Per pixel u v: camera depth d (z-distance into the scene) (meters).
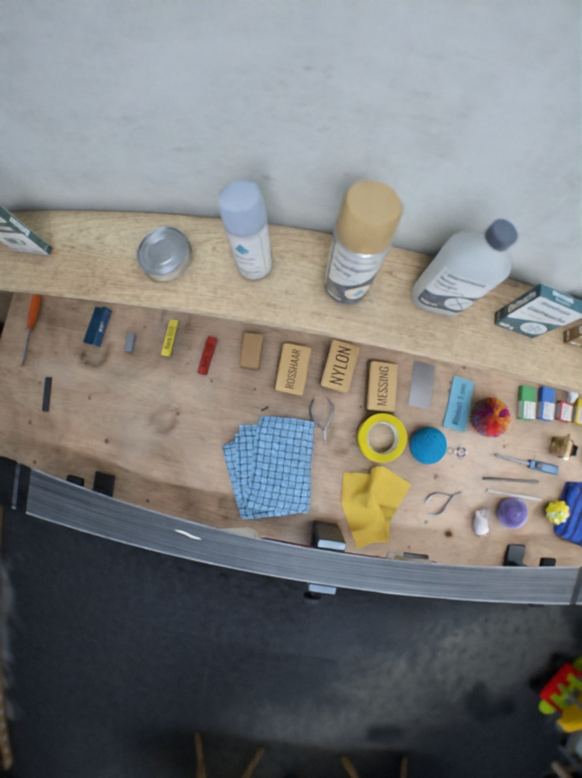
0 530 1.728
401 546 0.868
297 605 1.703
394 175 0.359
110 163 0.398
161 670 1.656
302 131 0.319
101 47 0.219
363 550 0.868
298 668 1.662
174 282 0.504
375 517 0.854
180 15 0.192
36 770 1.531
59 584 1.706
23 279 0.508
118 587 1.709
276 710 1.631
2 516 1.744
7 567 1.712
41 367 0.920
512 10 0.143
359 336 0.494
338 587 1.712
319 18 0.189
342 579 0.697
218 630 1.687
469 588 0.691
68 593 1.701
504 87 0.209
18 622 1.673
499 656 1.651
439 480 0.885
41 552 1.725
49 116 0.303
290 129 0.319
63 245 0.514
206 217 0.515
